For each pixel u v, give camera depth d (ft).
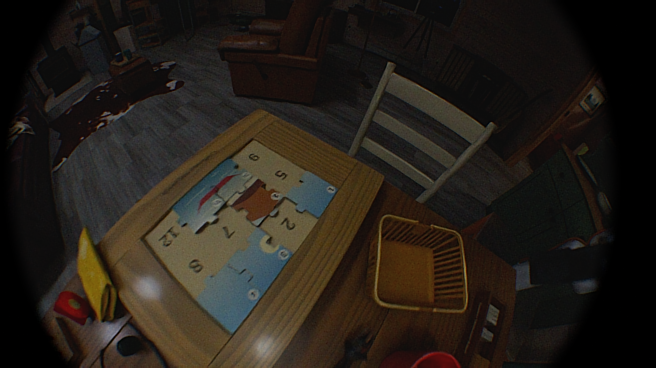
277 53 4.498
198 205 0.964
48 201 2.459
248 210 0.993
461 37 6.896
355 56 9.452
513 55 5.745
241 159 1.211
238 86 5.407
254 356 0.613
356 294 0.952
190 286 0.751
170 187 0.995
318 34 4.042
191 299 0.701
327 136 5.207
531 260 0.376
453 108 1.490
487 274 1.063
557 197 2.120
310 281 0.831
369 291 0.957
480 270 1.079
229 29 10.662
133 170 3.777
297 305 0.763
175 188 0.998
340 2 9.018
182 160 4.147
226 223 0.959
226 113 5.289
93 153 3.839
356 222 1.035
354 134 5.416
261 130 1.355
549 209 2.171
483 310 0.817
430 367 0.637
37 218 1.777
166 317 0.628
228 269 0.808
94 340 0.520
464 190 4.799
